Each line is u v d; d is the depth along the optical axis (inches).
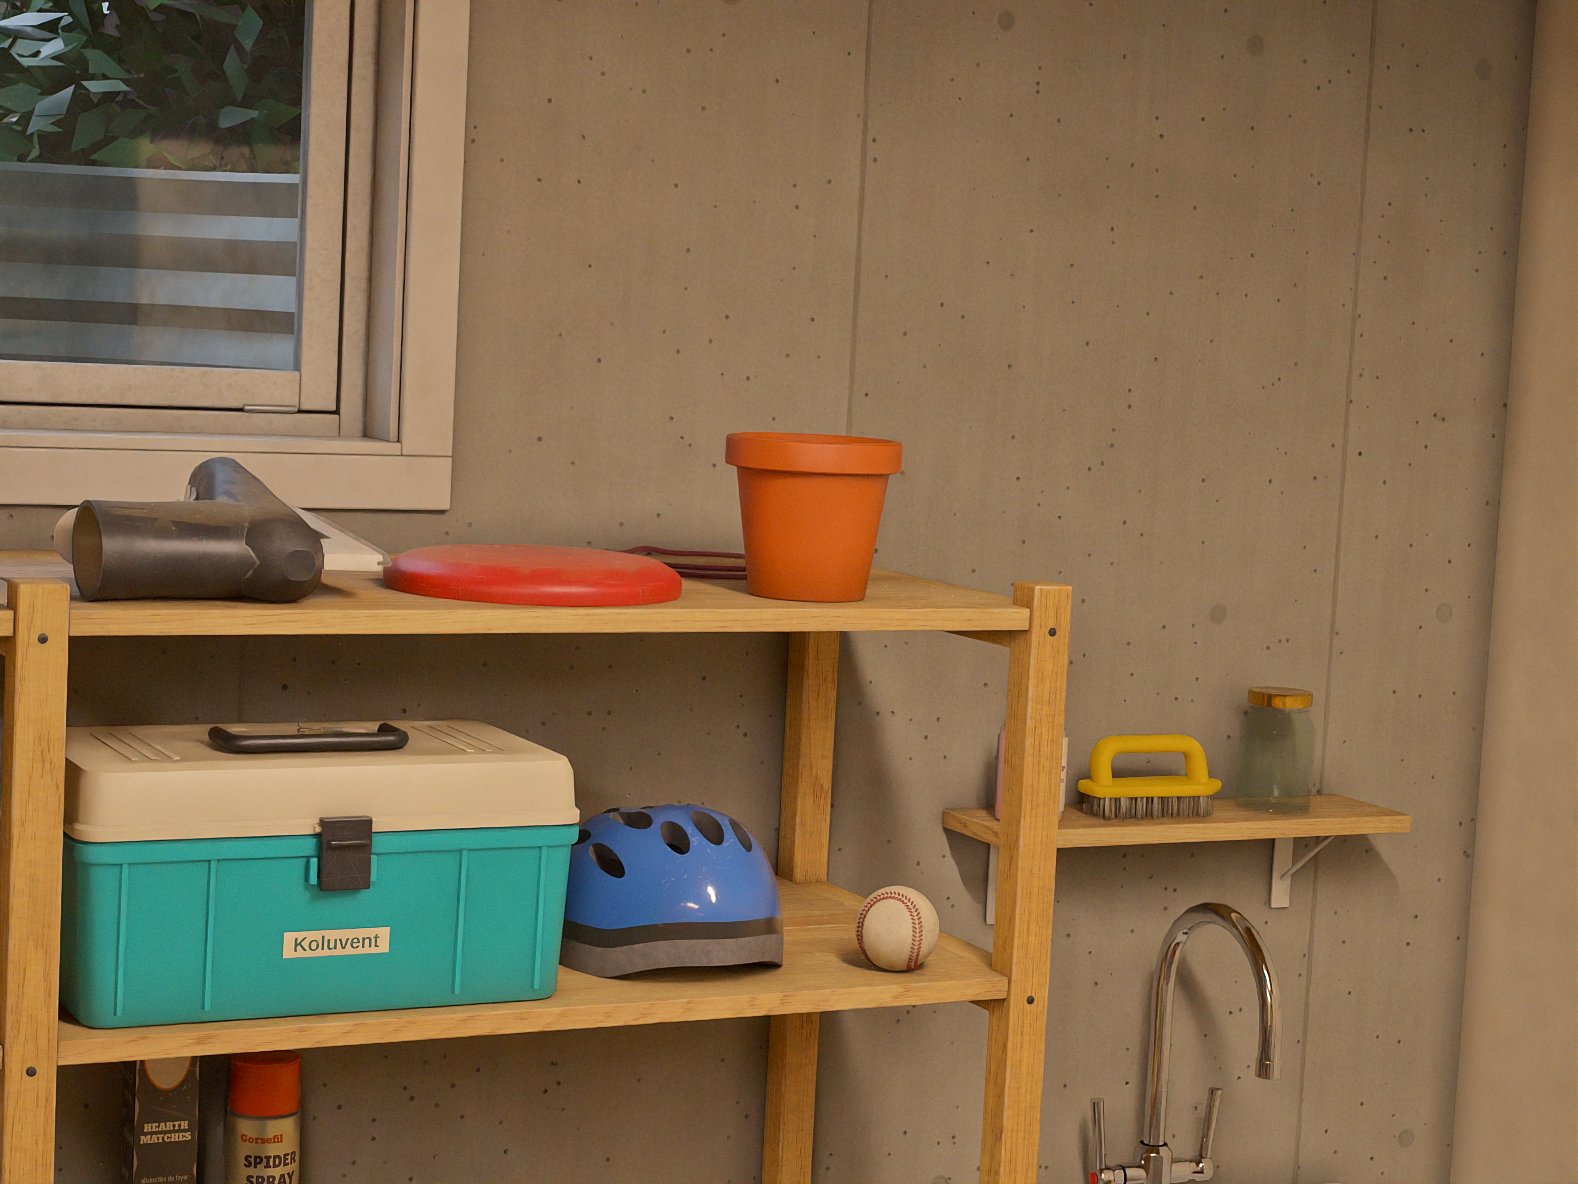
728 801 115.06
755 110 112.38
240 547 87.82
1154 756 123.82
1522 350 129.33
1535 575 128.55
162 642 104.31
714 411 112.97
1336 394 126.00
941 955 103.15
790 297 113.90
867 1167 119.70
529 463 109.80
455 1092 111.22
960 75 116.18
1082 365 120.15
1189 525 123.35
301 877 89.27
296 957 89.59
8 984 84.85
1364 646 128.13
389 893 90.64
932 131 115.89
